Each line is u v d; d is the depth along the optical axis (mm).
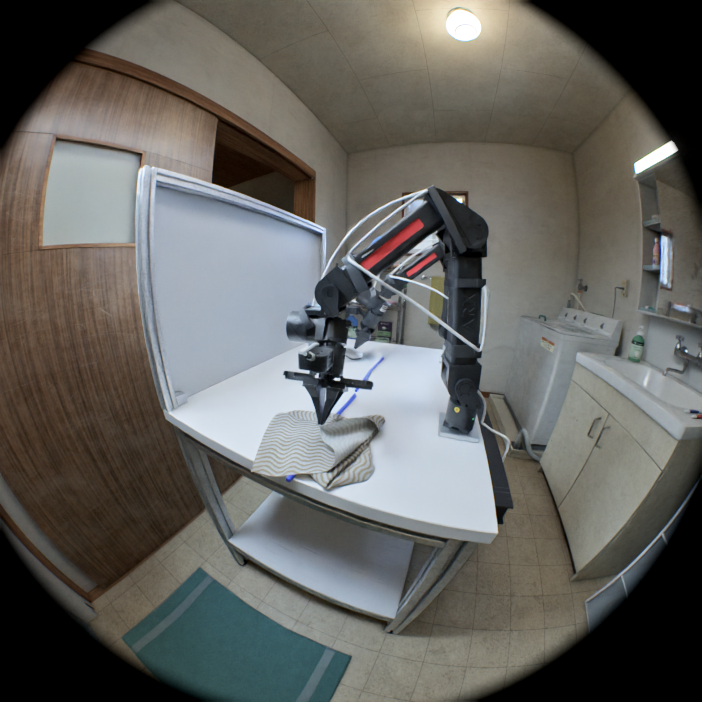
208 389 585
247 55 703
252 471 317
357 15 498
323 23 552
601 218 1004
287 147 1217
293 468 323
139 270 381
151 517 635
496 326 1867
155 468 687
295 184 1536
